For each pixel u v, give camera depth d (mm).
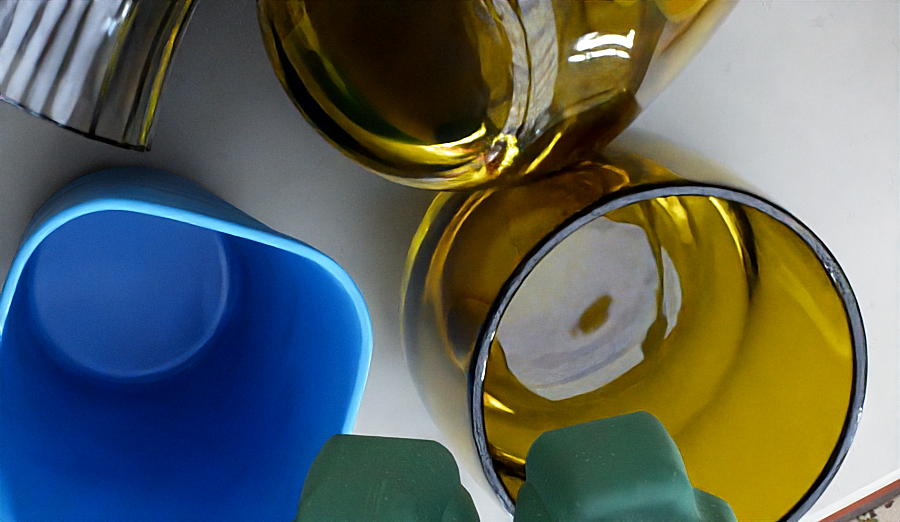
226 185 484
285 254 429
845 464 525
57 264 478
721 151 503
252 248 465
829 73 503
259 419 445
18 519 395
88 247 479
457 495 242
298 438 420
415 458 240
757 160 505
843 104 505
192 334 487
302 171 486
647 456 236
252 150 483
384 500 235
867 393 522
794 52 501
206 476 440
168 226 481
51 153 476
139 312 484
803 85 503
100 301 482
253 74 480
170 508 426
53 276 479
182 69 477
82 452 441
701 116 500
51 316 480
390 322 497
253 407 451
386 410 502
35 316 479
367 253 493
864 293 516
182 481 439
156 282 483
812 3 499
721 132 502
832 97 504
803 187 508
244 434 447
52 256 478
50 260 478
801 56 501
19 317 469
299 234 489
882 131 508
